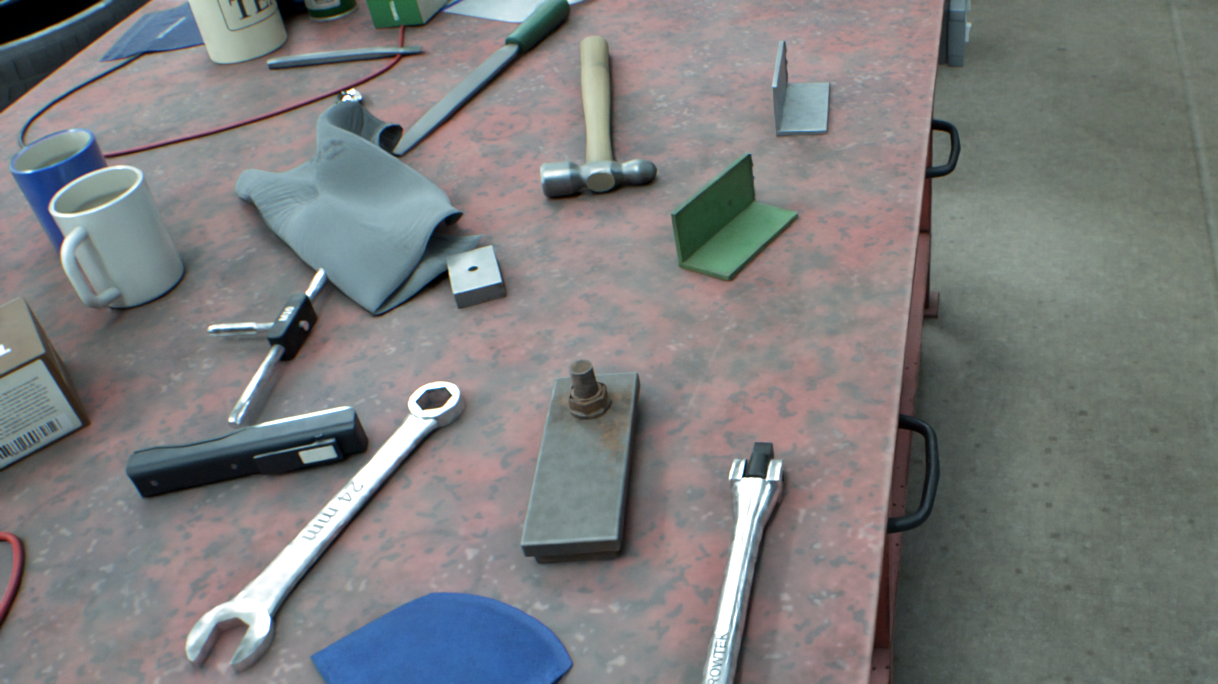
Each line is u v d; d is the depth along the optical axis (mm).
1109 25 3416
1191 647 1705
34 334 722
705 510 684
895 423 738
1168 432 2052
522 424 744
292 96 1145
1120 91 3071
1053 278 2409
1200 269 2431
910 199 941
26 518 691
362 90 1144
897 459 1716
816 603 631
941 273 2427
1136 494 1940
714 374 778
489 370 787
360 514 687
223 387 783
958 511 1917
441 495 698
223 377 792
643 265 878
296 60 1195
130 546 671
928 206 2137
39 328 755
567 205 948
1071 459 2004
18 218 990
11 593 637
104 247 816
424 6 1259
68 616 630
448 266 859
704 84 1115
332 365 797
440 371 788
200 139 1083
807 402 754
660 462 715
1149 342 2245
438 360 797
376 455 712
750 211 923
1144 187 2686
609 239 907
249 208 971
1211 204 2629
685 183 969
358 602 636
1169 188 2683
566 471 677
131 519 688
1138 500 1929
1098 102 3021
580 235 913
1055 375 2173
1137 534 1873
